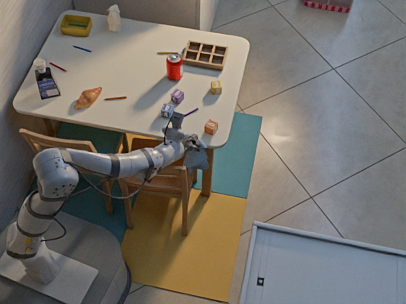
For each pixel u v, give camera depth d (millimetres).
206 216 2253
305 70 2753
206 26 2587
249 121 2549
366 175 2390
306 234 1390
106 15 2443
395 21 2980
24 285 1762
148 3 2323
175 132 1582
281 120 2563
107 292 1789
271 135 2510
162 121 1917
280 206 2292
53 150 1218
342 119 2572
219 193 2321
